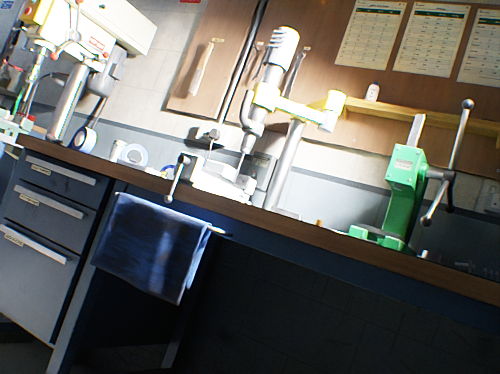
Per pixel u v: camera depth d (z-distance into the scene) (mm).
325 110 1546
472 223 1582
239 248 1956
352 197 1793
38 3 1965
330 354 1687
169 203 1341
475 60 1682
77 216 1438
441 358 1524
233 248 1969
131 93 2465
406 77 1786
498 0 1722
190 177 1274
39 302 1456
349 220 1777
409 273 970
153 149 2300
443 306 962
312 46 2007
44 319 1429
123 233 1282
